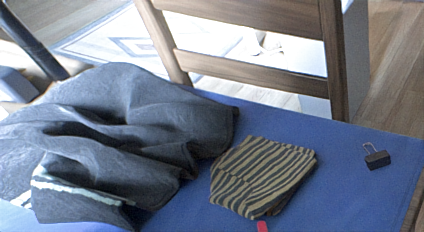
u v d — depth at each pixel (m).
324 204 0.475
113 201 0.417
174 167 0.460
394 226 0.455
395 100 1.815
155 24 0.719
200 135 0.538
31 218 0.459
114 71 0.553
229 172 0.495
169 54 0.757
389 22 2.258
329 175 0.504
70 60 0.649
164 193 0.476
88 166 0.486
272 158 0.512
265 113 0.578
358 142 0.544
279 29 0.663
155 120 0.538
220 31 2.153
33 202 0.440
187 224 0.455
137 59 1.965
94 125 0.490
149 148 0.478
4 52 0.652
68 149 0.456
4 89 0.557
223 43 2.082
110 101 0.550
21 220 0.458
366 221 0.459
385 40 2.139
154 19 0.714
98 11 2.228
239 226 0.454
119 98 0.556
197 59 0.754
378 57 2.036
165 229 0.451
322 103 1.612
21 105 0.579
